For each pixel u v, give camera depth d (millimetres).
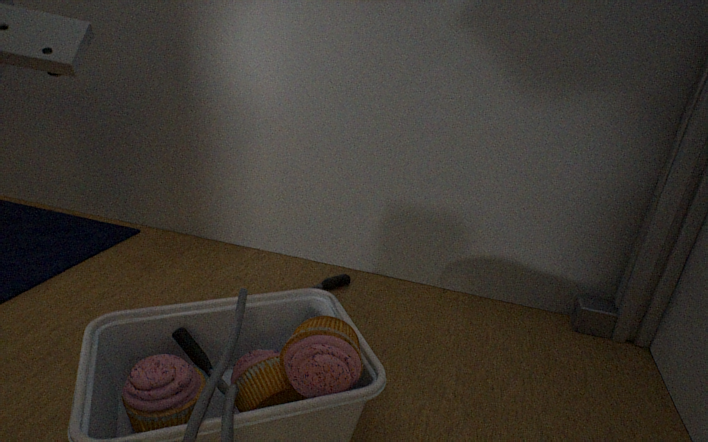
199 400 310
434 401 446
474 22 517
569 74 509
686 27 465
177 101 659
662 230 501
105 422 351
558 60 507
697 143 463
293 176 649
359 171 618
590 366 514
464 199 591
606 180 536
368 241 652
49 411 400
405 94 566
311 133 618
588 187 544
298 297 466
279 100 615
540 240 583
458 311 595
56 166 767
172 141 685
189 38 620
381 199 624
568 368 508
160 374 369
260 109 627
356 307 584
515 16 504
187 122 667
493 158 563
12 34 152
